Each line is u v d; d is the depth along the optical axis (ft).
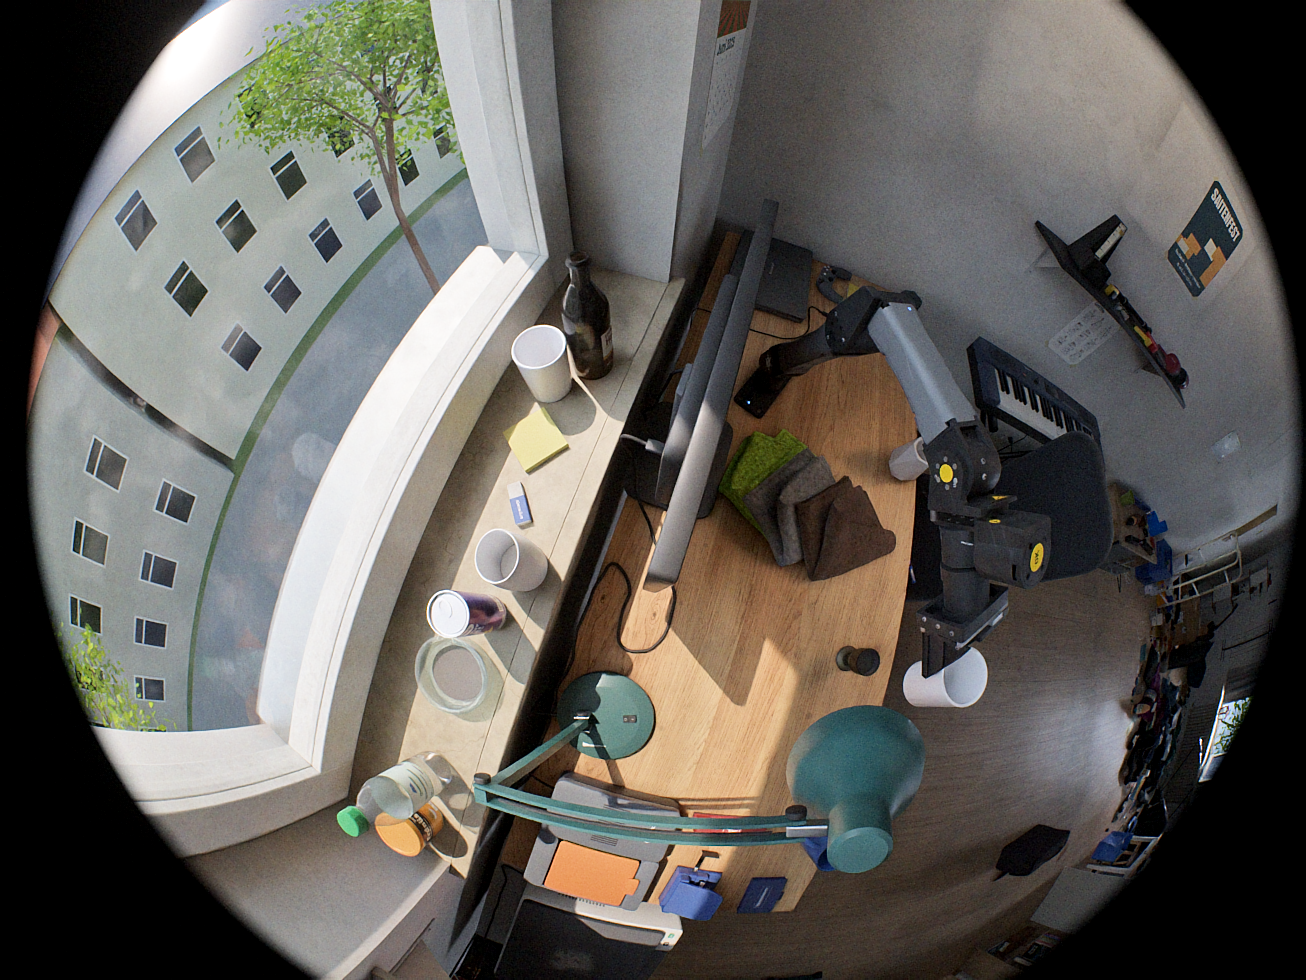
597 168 1.690
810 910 2.436
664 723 1.863
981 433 1.012
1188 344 1.399
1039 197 1.815
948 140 1.914
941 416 1.067
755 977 1.650
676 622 2.113
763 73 2.060
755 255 1.386
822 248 3.461
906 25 1.216
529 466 1.767
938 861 2.574
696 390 1.359
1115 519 3.737
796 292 3.150
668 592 2.182
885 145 2.241
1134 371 2.345
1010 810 2.776
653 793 1.667
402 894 0.539
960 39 1.083
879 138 2.210
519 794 0.802
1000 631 4.301
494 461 1.797
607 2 0.843
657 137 1.456
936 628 1.051
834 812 0.623
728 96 1.928
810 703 1.937
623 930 1.049
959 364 3.986
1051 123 1.185
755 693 1.960
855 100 1.998
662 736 1.828
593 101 1.328
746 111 2.428
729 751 1.803
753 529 2.369
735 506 2.381
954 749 3.538
